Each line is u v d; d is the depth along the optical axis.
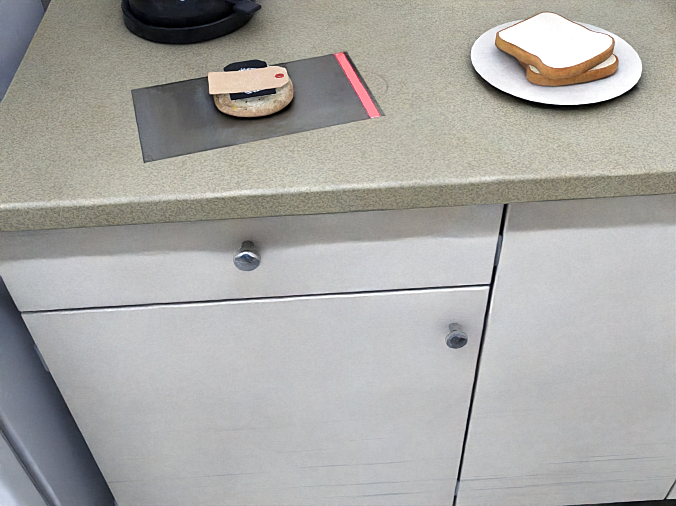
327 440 1.134
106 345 0.945
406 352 0.988
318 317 0.928
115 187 0.758
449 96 0.859
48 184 0.765
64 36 0.988
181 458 1.148
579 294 0.923
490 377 1.039
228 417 1.075
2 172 0.781
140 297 0.885
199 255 0.840
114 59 0.941
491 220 0.826
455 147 0.789
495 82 0.852
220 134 0.818
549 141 0.791
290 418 1.085
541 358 1.013
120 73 0.917
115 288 0.871
